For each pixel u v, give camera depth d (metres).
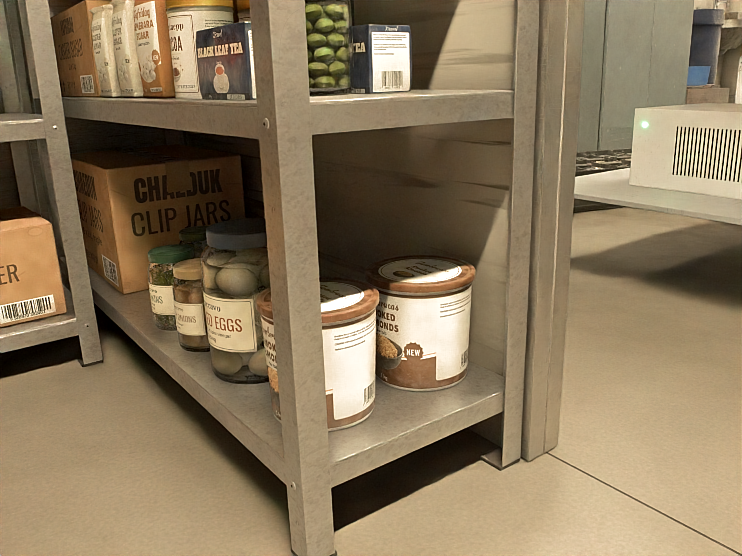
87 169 1.337
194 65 0.811
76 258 1.211
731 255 1.877
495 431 0.956
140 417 1.069
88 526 0.805
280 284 0.637
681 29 3.577
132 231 1.283
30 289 1.215
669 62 3.575
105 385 1.186
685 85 3.720
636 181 1.688
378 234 1.094
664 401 1.067
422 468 0.909
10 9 1.435
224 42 0.697
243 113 0.638
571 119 0.802
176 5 0.793
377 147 1.049
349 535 0.779
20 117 1.218
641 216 2.403
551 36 0.749
